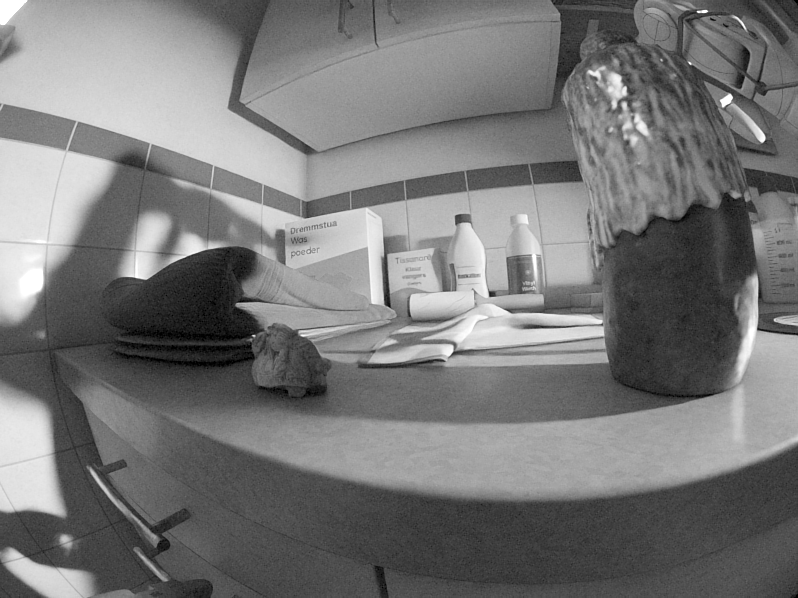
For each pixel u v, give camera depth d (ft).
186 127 1.395
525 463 0.192
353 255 1.980
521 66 1.399
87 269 0.915
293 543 0.356
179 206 1.416
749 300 0.183
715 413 0.172
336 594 0.338
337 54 1.317
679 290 0.229
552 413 0.278
